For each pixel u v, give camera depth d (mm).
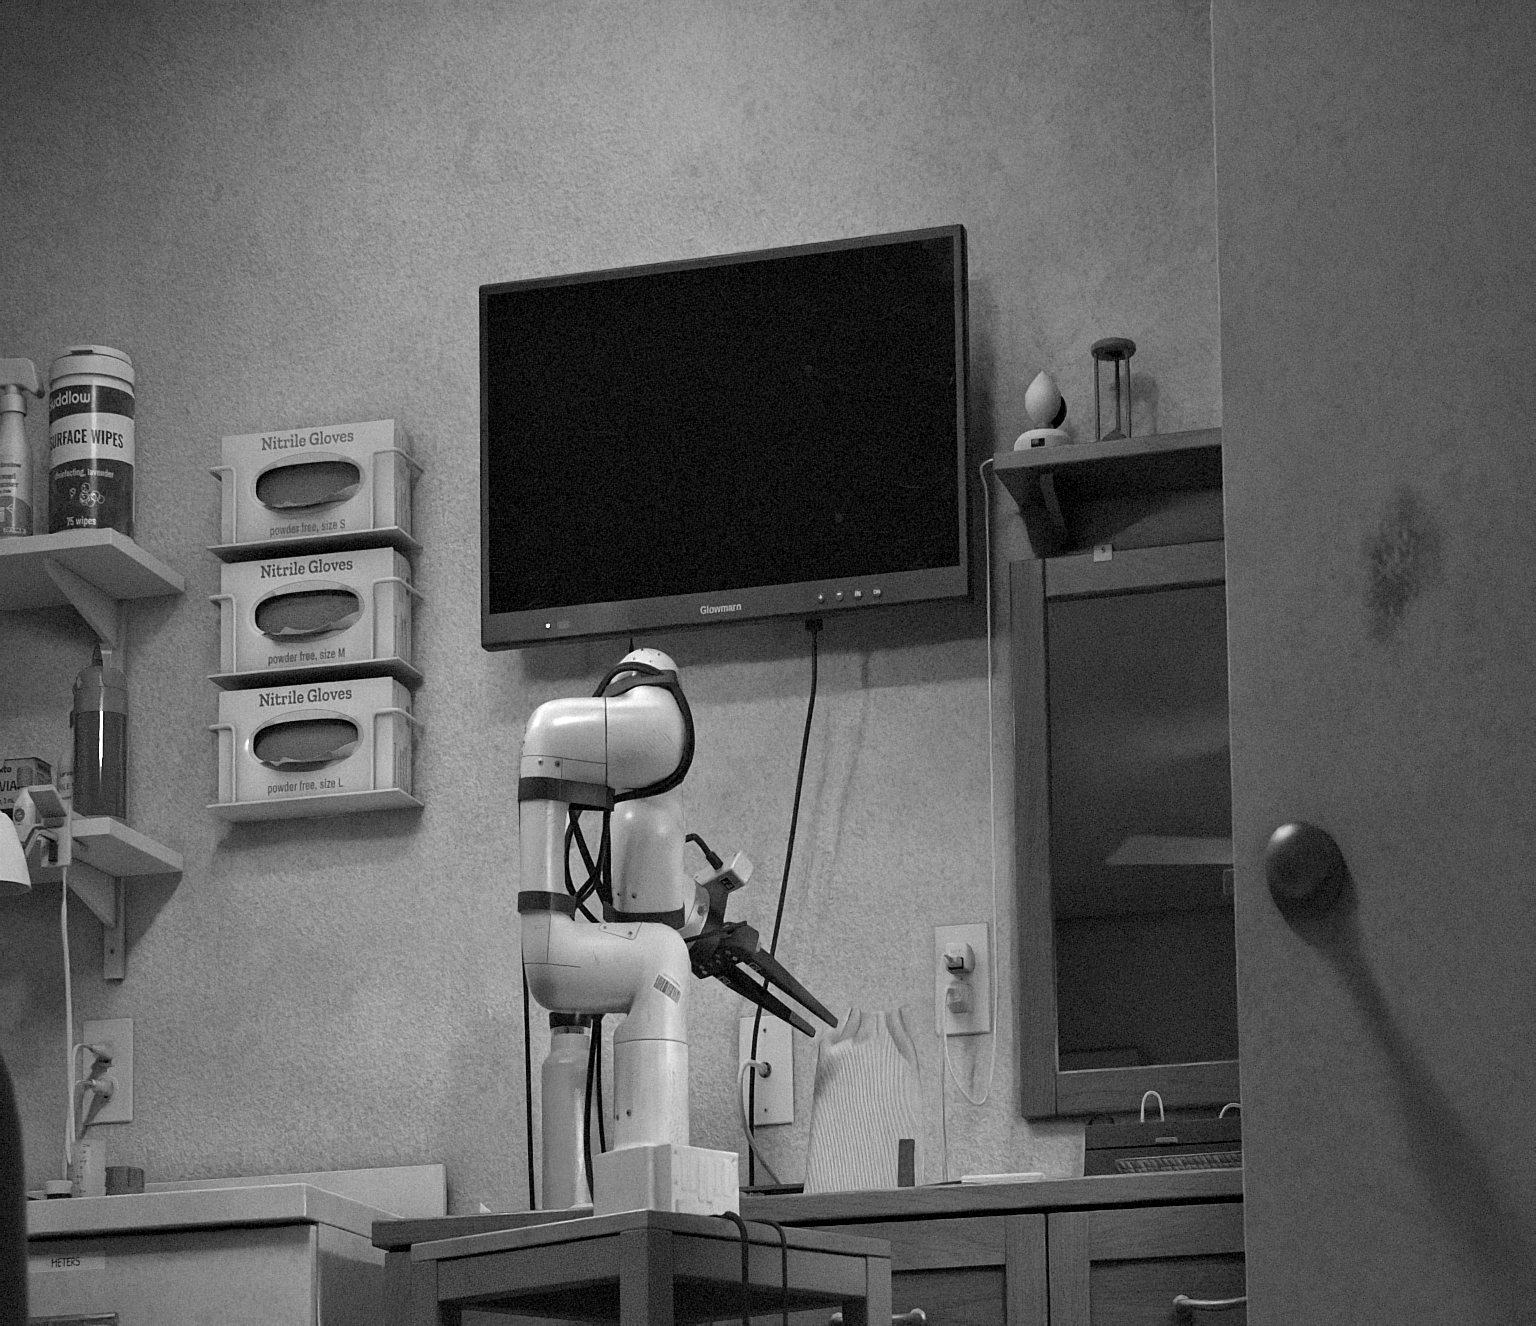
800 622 4924
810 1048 4850
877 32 4995
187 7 5267
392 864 5033
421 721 5047
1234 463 3297
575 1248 3908
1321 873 3175
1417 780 3221
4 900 5176
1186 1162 4252
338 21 5204
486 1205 4940
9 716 5208
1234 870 3253
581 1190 4749
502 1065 4958
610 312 4926
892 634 4889
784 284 4867
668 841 4229
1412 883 3211
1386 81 3303
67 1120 4968
